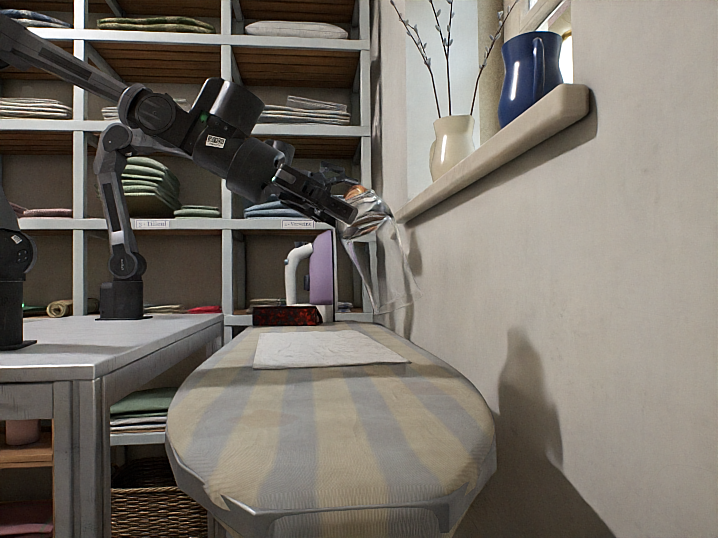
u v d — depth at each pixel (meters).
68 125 1.561
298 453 0.313
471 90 1.308
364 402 0.441
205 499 0.296
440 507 0.265
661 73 0.366
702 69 0.328
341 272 2.043
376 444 0.328
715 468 0.320
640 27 0.388
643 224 0.388
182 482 0.321
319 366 0.620
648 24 0.379
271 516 0.255
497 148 0.601
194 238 1.980
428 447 0.322
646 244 0.385
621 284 0.416
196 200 1.983
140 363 0.629
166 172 1.682
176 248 1.970
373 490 0.270
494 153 0.612
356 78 1.876
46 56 0.604
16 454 1.614
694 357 0.337
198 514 1.628
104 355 0.545
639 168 0.392
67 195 1.928
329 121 1.697
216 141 0.598
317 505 0.261
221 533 1.231
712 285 0.322
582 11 0.469
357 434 0.349
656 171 0.373
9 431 1.703
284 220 1.630
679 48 0.348
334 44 1.660
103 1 1.865
